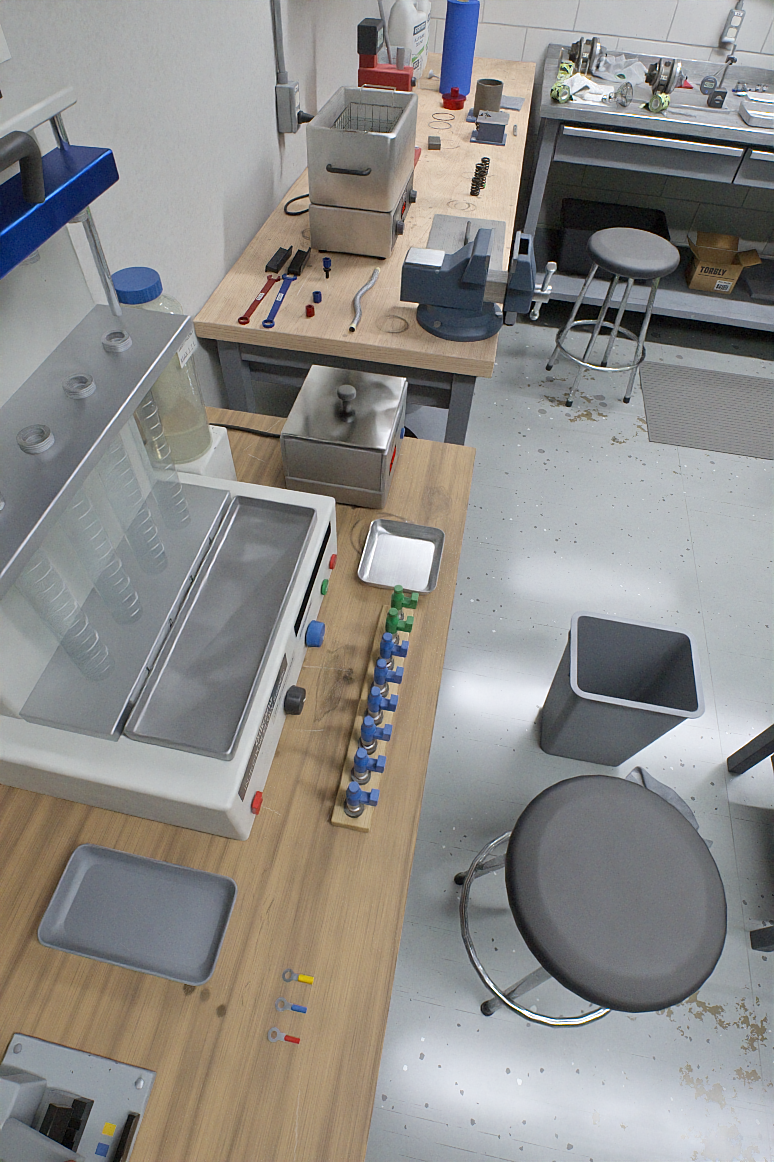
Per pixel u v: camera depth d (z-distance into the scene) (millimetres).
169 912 620
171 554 714
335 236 1437
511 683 1800
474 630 1908
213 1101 531
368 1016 574
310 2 1628
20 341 505
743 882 1485
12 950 595
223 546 745
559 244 2932
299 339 1276
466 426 1406
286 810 689
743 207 2978
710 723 1741
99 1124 509
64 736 597
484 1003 1300
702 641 1909
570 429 2513
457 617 1935
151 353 546
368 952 607
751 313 2755
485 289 1239
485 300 1257
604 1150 1175
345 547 924
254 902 631
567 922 875
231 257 1446
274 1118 526
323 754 729
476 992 1334
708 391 2702
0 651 549
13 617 559
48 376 522
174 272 1197
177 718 610
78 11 802
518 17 2584
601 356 2846
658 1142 1183
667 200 3025
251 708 622
